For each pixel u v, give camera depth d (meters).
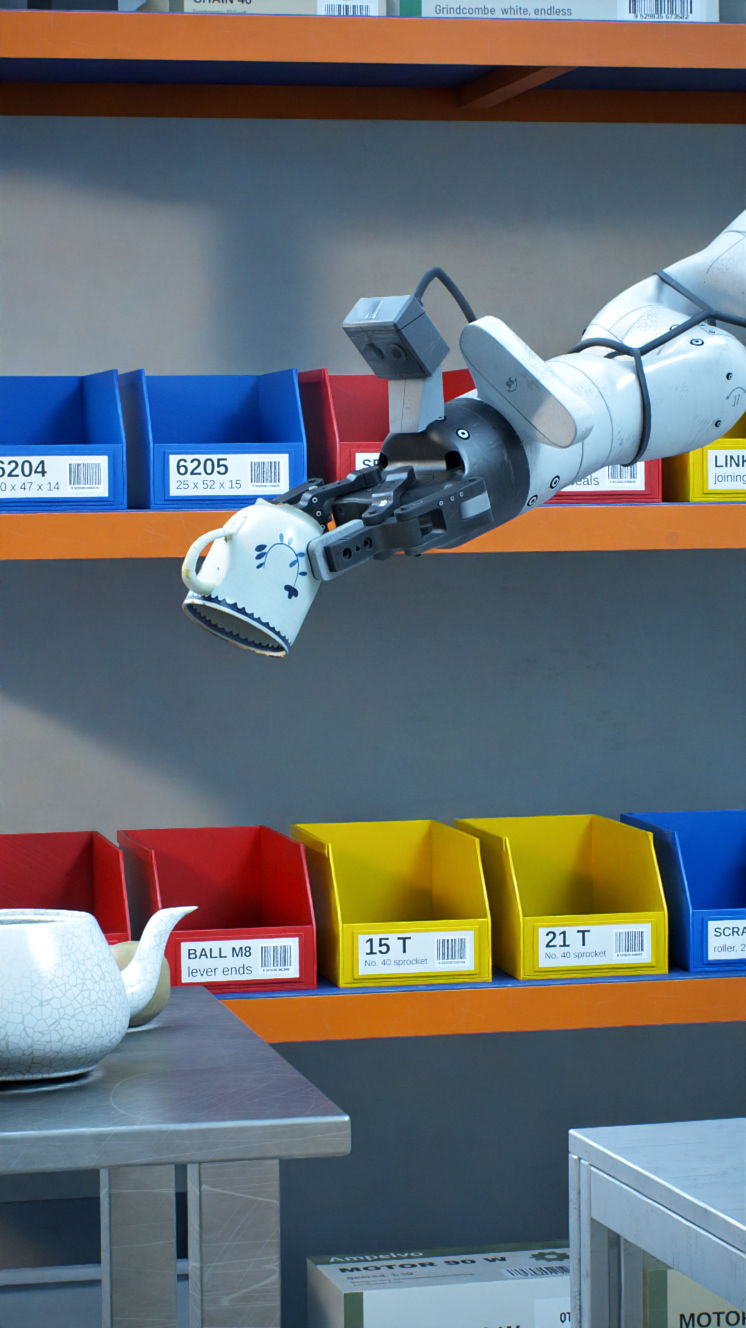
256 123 3.406
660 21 3.015
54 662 3.391
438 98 3.435
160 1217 1.985
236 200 3.406
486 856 3.166
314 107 3.409
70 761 3.399
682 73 3.336
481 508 1.788
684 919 3.105
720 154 3.511
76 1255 3.327
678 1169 2.192
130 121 3.379
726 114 3.501
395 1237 3.496
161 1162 1.607
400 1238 3.497
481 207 3.460
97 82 3.355
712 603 3.534
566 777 3.510
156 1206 1.985
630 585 3.514
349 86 3.413
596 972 3.071
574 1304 2.329
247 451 2.976
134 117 3.380
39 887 3.192
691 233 3.509
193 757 3.426
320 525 1.770
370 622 3.458
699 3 3.113
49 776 3.395
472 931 3.041
